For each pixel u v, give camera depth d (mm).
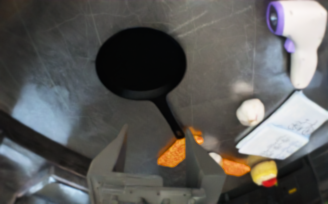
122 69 328
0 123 400
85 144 465
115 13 263
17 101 352
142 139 465
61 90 347
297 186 2488
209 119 435
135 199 164
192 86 368
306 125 478
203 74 351
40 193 545
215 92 382
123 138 218
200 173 189
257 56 331
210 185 187
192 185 208
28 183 553
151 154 511
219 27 291
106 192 160
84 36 281
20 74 309
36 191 534
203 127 452
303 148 583
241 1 262
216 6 267
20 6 227
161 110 382
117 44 295
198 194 170
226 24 288
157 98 360
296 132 497
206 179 183
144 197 163
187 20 280
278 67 350
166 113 389
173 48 309
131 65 324
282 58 336
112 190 163
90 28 274
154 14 270
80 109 384
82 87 347
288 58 336
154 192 162
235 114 431
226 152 536
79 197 558
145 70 333
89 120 408
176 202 168
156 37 294
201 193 171
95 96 365
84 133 436
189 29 291
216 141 495
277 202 2564
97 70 310
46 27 260
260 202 2734
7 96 339
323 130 525
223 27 291
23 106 363
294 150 541
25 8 231
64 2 239
